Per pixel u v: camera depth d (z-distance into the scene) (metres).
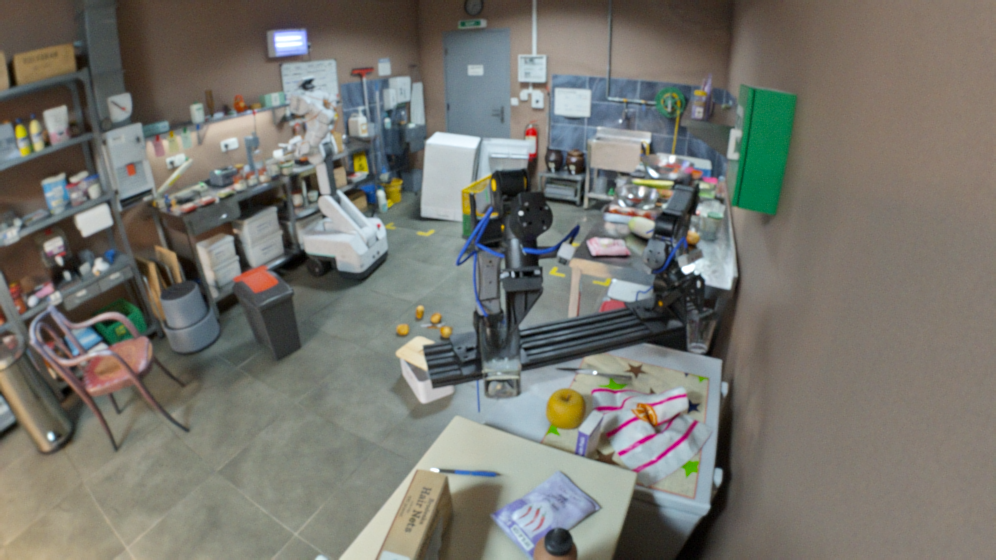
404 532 0.576
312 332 2.837
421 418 2.160
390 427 2.097
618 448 0.939
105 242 2.502
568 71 4.809
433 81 5.629
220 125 3.245
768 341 0.933
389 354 2.639
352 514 1.625
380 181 5.173
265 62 3.484
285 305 2.471
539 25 4.705
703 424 0.986
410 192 5.674
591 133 5.007
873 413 0.356
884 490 0.284
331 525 1.566
